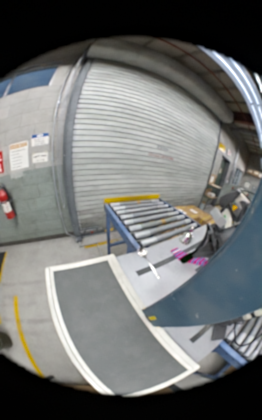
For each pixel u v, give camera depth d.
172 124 1.242
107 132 1.021
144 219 0.846
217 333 0.141
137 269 0.458
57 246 1.455
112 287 0.326
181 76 0.434
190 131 1.415
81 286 0.308
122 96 0.743
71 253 1.401
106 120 0.921
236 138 2.191
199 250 0.299
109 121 0.936
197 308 0.085
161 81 0.636
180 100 0.951
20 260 1.034
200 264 0.486
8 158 0.654
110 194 1.545
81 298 0.267
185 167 1.868
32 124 0.587
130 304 0.275
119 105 0.828
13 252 1.092
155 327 0.201
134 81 0.593
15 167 0.770
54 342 0.304
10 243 1.159
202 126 1.418
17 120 0.432
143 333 0.181
